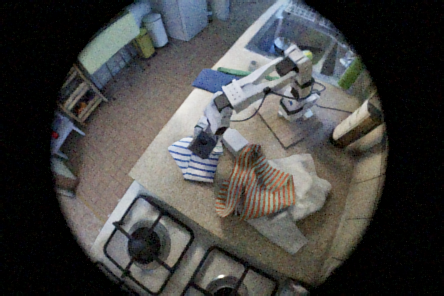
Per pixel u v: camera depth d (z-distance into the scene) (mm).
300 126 456
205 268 365
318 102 501
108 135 1512
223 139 414
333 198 380
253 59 589
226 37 2078
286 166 411
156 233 381
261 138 454
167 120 1553
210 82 533
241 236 357
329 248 333
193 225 407
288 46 833
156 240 372
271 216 359
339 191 386
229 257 374
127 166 1376
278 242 335
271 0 2664
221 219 373
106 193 1282
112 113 1620
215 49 1970
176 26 1841
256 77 268
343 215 359
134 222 412
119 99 1695
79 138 1515
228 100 270
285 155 432
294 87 335
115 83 1805
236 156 415
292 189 377
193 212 381
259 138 454
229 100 264
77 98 1329
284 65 253
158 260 339
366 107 295
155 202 433
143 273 359
